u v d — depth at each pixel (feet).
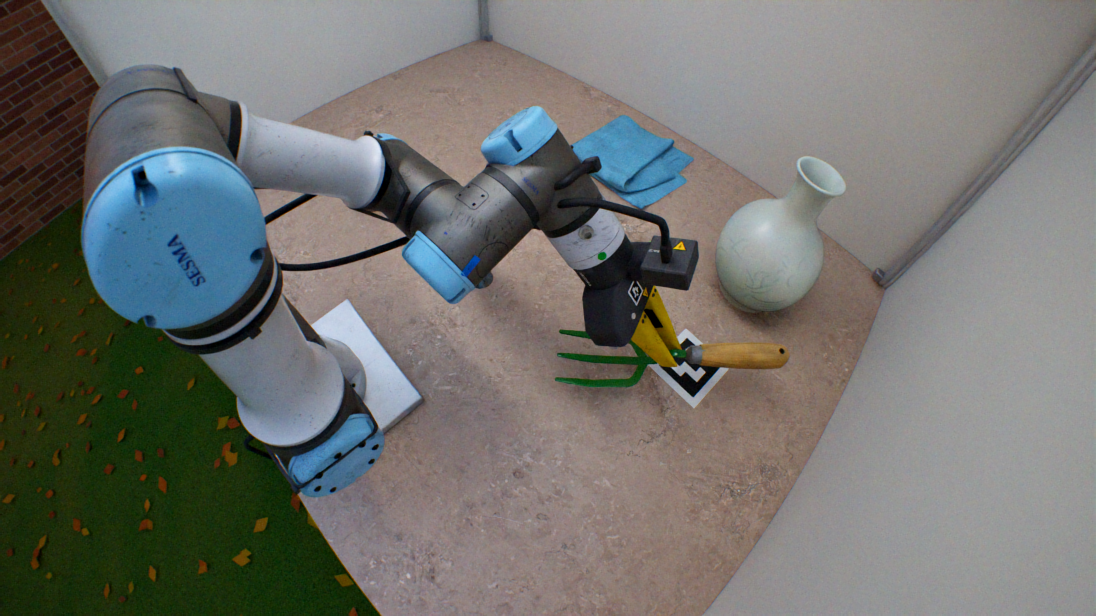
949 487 0.654
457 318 1.888
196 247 0.390
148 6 1.462
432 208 0.977
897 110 1.574
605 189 2.411
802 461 1.566
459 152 2.548
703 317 1.957
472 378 1.732
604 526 1.423
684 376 1.782
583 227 1.108
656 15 2.284
